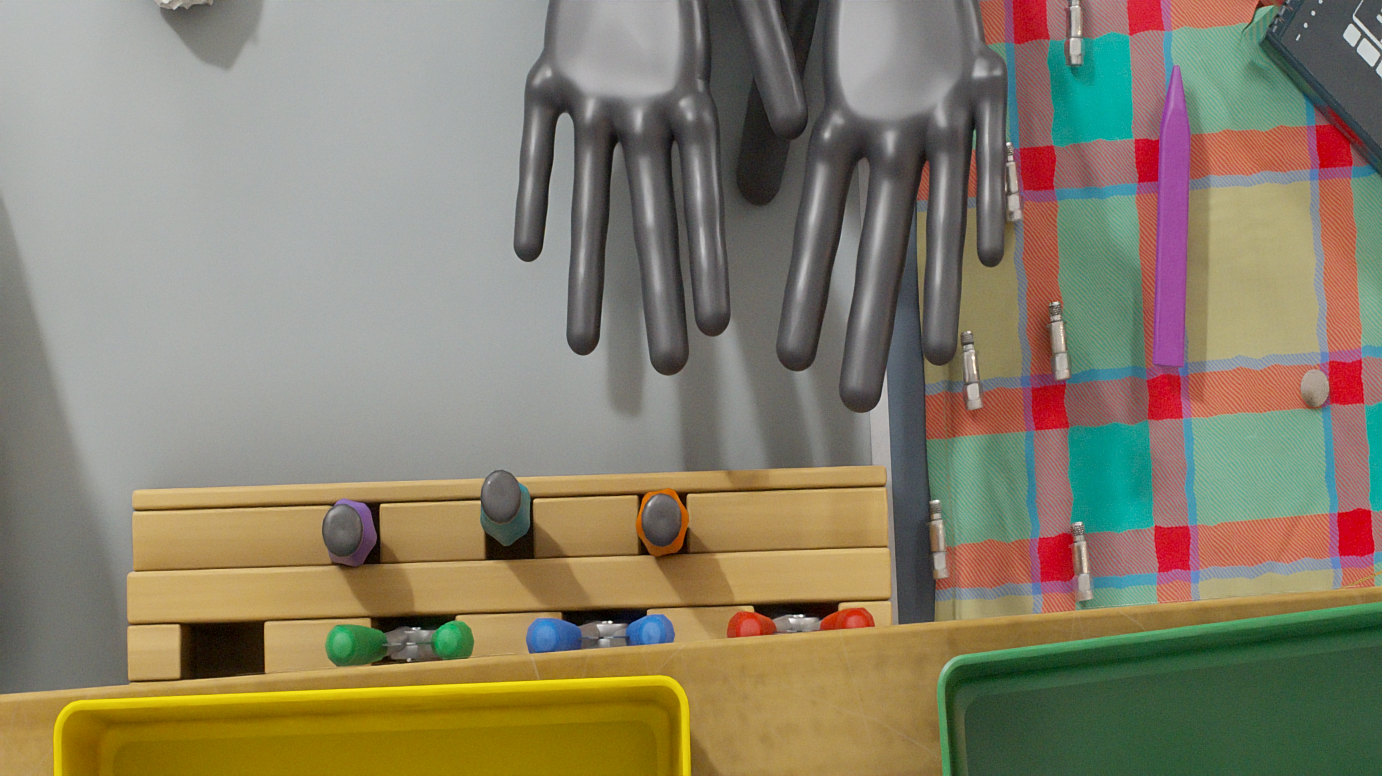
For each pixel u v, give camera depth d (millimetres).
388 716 1112
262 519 1560
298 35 1608
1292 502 1598
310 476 1601
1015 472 1599
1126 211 1603
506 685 1070
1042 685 1113
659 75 1538
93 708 1071
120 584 1599
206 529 1560
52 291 1604
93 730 1103
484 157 1606
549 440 1601
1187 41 1606
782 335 1534
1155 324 1589
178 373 1603
